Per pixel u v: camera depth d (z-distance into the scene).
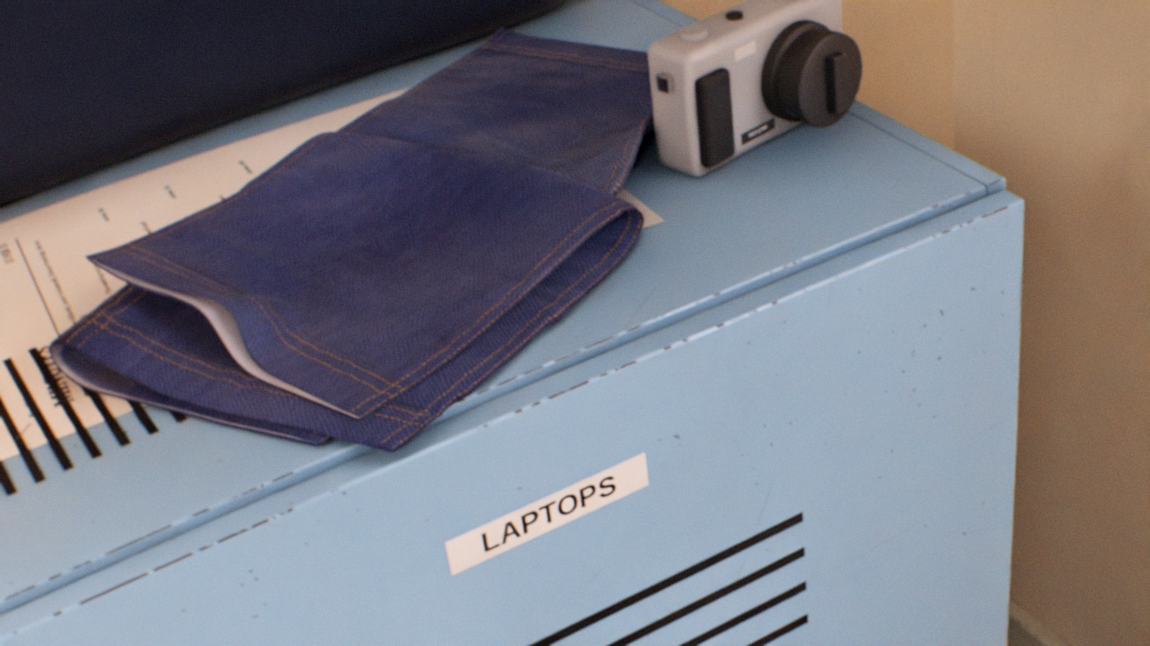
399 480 0.633
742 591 0.774
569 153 0.803
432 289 0.701
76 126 0.805
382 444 0.626
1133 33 1.155
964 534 0.851
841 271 0.719
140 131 0.827
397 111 0.852
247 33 0.841
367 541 0.637
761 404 0.725
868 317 0.738
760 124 0.796
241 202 0.753
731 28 0.765
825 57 0.777
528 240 0.709
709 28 0.767
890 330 0.750
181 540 0.599
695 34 0.754
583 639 0.729
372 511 0.632
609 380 0.670
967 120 1.348
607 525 0.706
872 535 0.809
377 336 0.675
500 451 0.655
